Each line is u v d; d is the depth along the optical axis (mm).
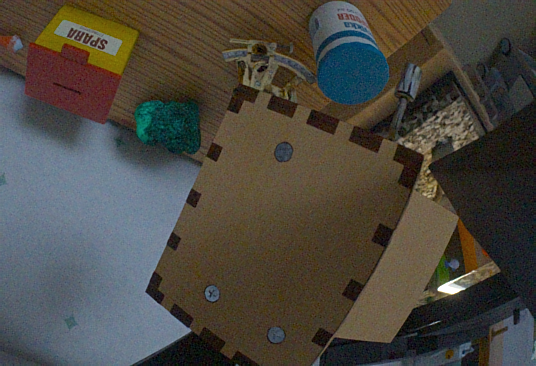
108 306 370
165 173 516
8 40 362
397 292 99
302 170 77
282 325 70
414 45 459
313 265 70
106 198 443
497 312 267
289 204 77
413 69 72
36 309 318
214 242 85
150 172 502
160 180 505
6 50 396
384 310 100
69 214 402
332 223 70
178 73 407
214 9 334
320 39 286
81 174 438
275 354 69
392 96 486
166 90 431
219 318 79
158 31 362
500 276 235
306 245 72
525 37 890
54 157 426
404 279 99
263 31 348
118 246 419
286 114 82
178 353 83
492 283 241
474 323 310
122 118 481
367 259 64
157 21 352
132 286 401
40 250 358
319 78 280
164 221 475
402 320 102
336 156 73
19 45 371
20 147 403
